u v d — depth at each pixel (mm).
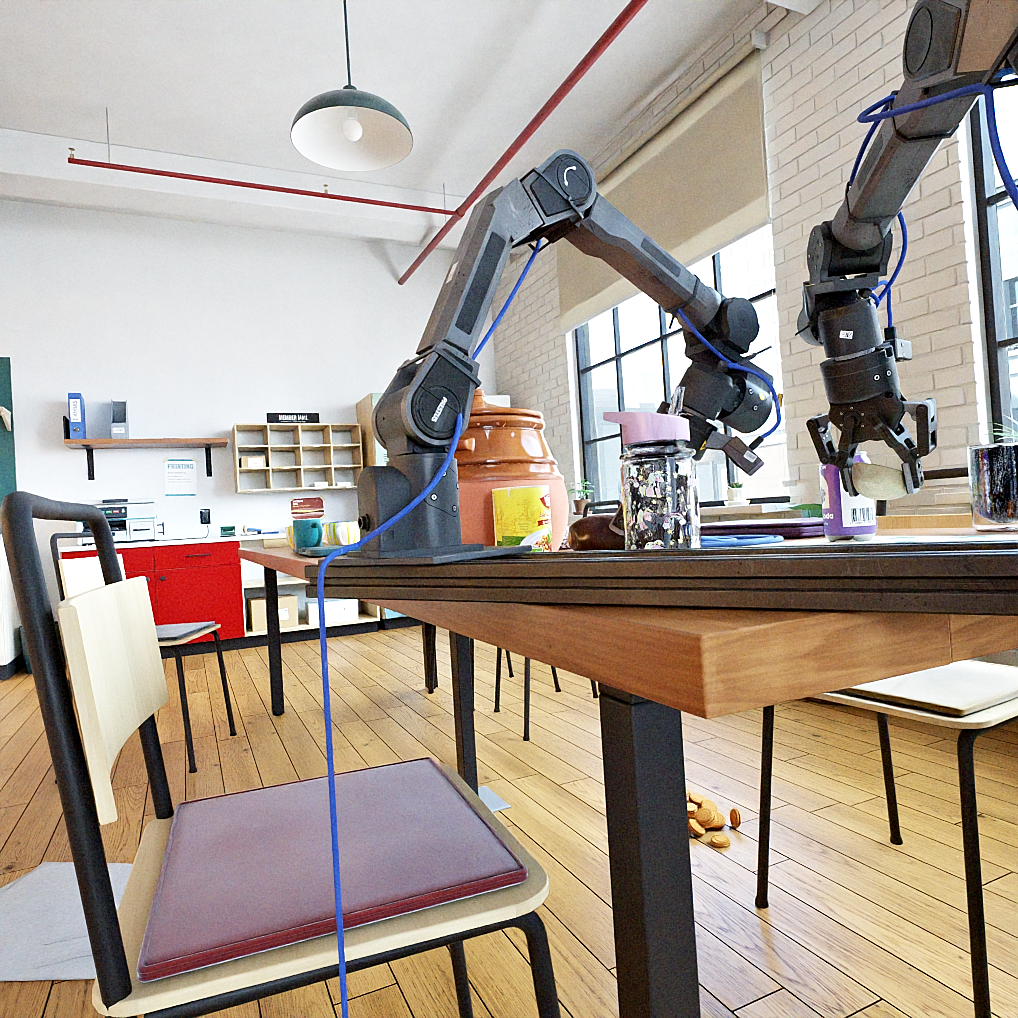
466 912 628
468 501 951
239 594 4853
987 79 439
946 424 2659
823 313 776
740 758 2200
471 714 1959
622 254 757
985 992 1028
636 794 550
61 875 1686
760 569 400
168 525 5195
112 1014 534
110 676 736
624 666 398
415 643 4693
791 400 3323
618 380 4765
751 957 1233
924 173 2686
